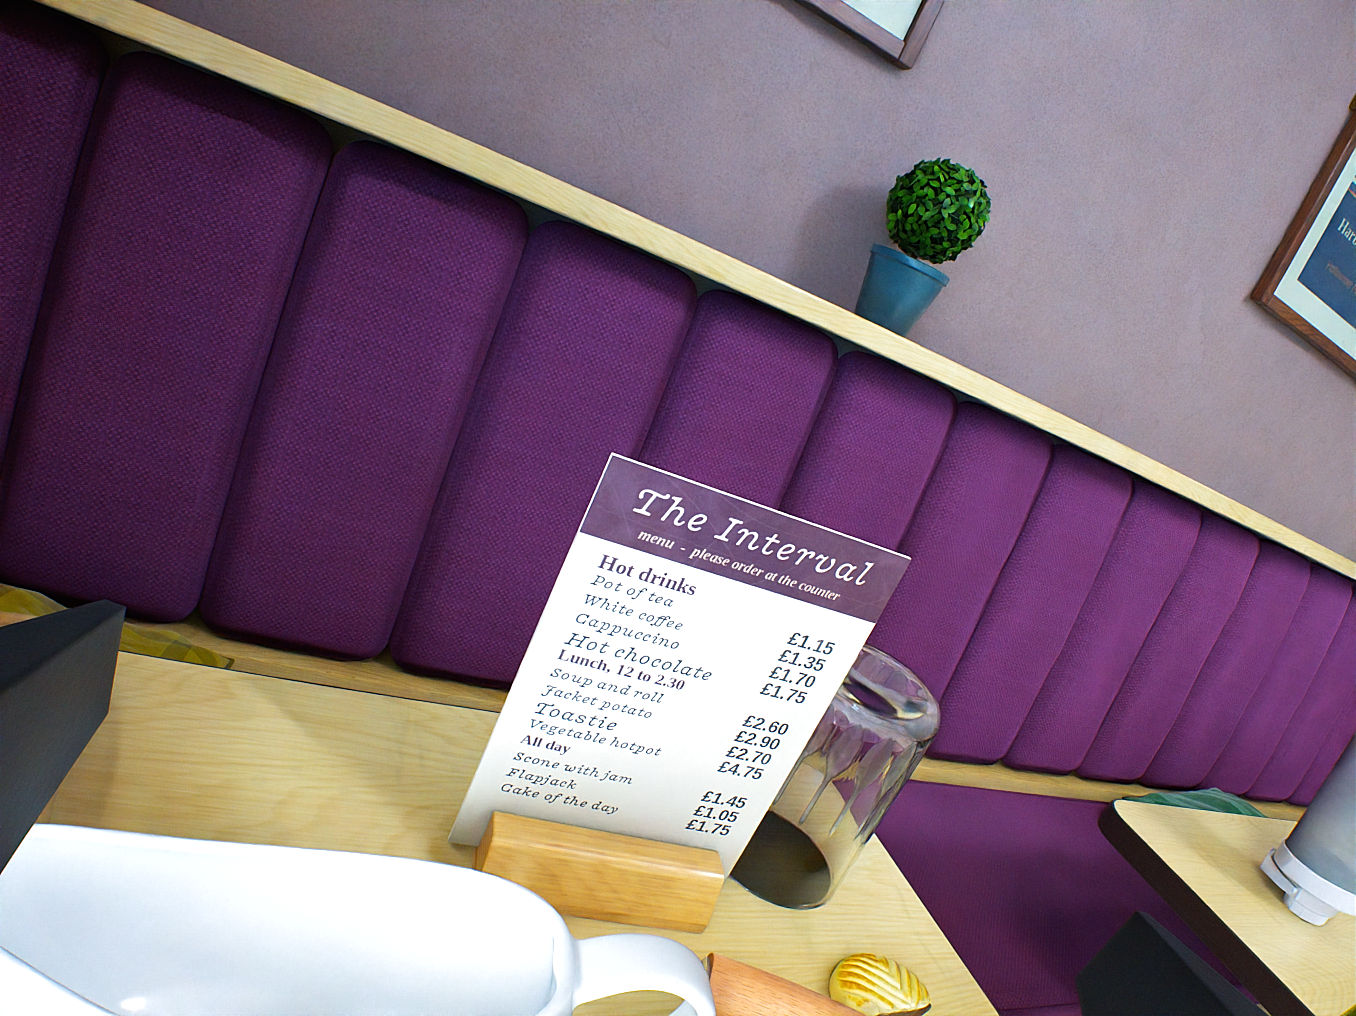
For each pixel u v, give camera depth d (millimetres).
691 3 895
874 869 512
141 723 368
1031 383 1274
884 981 401
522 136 900
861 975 399
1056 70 1066
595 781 382
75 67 649
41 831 208
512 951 265
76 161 679
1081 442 1127
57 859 215
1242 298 1347
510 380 865
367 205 762
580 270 858
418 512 881
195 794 347
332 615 871
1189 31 1104
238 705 408
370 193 761
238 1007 250
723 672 374
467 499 884
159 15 615
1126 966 71
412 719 460
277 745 396
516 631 946
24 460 716
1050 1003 906
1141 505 1301
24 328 697
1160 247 1245
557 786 379
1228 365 1401
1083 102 1099
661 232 824
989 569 1198
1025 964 940
